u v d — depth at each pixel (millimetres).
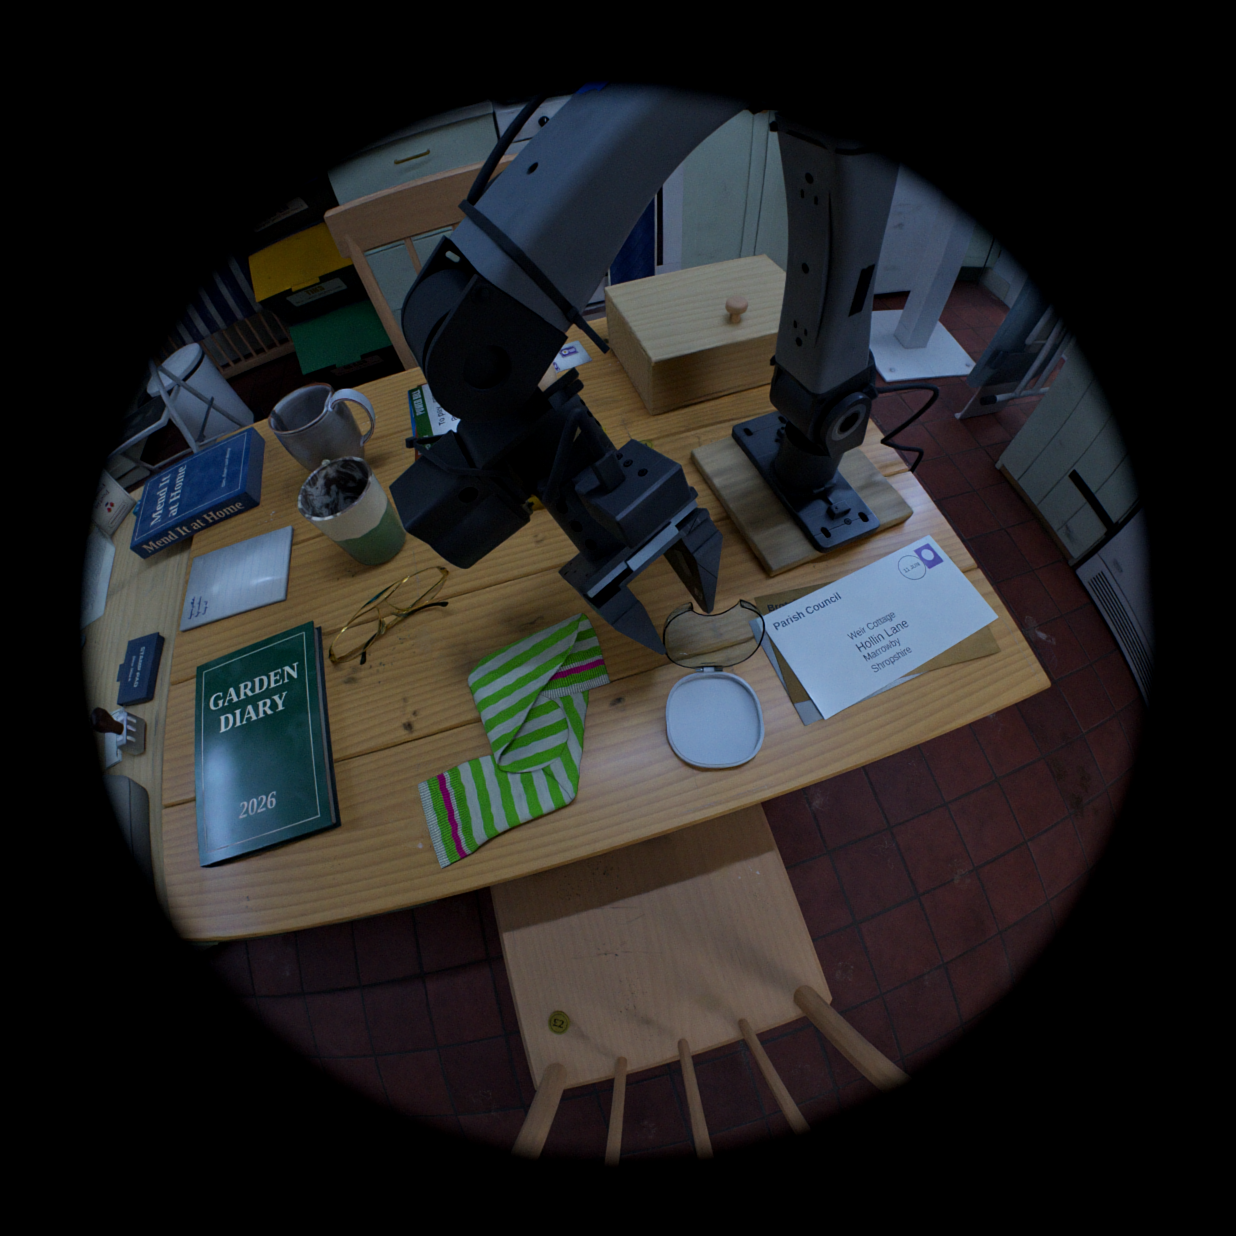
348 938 984
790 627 442
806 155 214
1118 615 1111
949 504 1383
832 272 269
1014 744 1066
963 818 1006
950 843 986
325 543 534
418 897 367
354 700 446
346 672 459
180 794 413
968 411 1503
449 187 679
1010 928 889
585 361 639
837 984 889
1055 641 1167
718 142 1254
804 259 277
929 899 941
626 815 386
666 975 563
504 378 224
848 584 458
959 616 435
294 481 585
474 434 270
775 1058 837
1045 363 1330
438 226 729
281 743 415
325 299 1495
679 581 478
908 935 915
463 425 276
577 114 161
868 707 409
